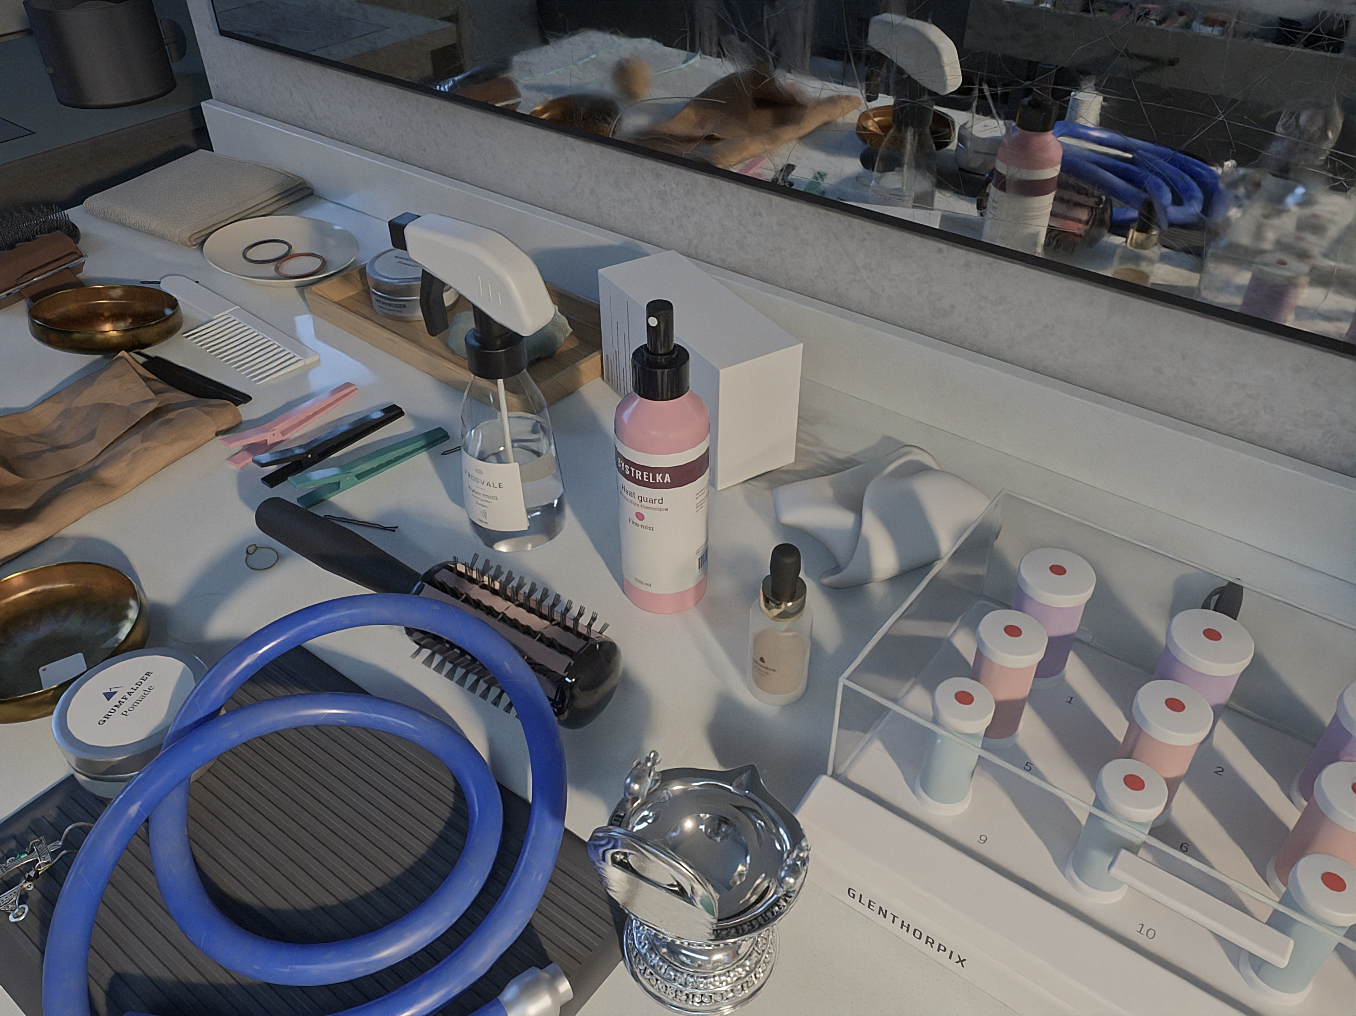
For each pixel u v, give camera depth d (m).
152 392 0.784
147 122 1.296
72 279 0.926
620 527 0.601
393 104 0.972
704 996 0.432
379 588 0.589
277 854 0.495
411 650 0.598
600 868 0.376
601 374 0.817
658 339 0.527
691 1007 0.435
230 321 0.883
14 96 1.367
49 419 0.768
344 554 0.598
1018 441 0.728
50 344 0.808
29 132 1.266
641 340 0.731
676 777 0.441
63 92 1.326
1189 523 0.682
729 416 0.676
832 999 0.443
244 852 0.496
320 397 0.782
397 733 0.528
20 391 0.808
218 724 0.490
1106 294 0.656
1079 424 0.694
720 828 0.444
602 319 0.776
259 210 1.047
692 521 0.582
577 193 0.887
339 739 0.547
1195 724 0.432
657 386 0.535
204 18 1.082
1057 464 0.719
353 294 0.918
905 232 0.719
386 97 0.973
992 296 0.703
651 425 0.543
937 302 0.731
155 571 0.650
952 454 0.740
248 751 0.542
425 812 0.513
